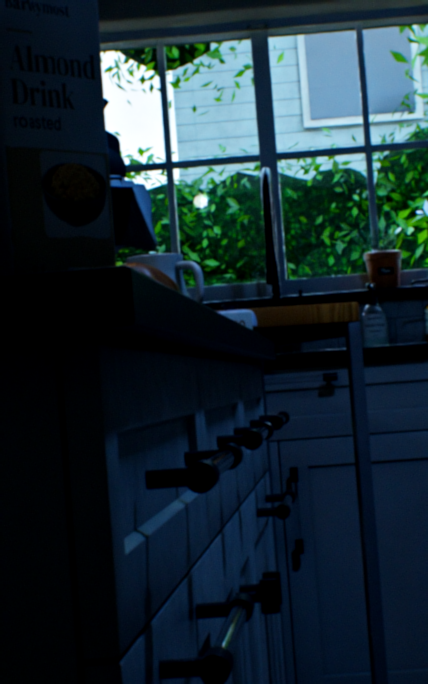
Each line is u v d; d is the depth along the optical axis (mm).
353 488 4147
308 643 4139
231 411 2051
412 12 4826
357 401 3139
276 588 1777
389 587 4137
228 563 1717
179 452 1377
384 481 4143
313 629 4139
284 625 4144
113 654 904
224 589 1640
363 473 3136
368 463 3139
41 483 906
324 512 4150
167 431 1296
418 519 4136
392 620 4135
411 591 4134
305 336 3356
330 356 4127
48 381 907
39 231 1043
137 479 1090
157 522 1144
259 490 2410
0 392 908
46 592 905
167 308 1051
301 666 4139
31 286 878
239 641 1788
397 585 4136
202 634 1377
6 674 905
